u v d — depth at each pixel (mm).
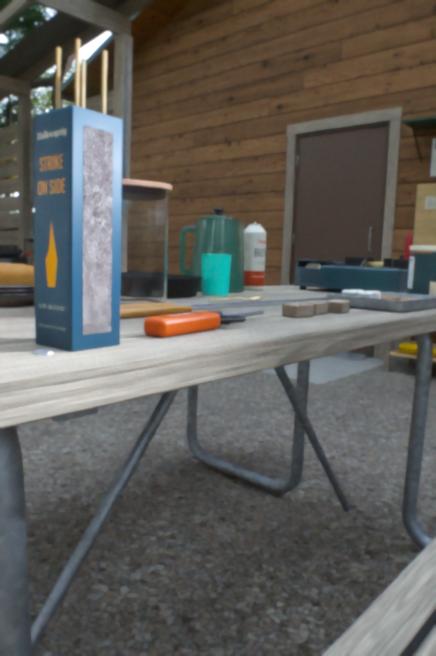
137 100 6458
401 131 4212
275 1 4934
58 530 1530
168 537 1520
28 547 1431
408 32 4091
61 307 471
